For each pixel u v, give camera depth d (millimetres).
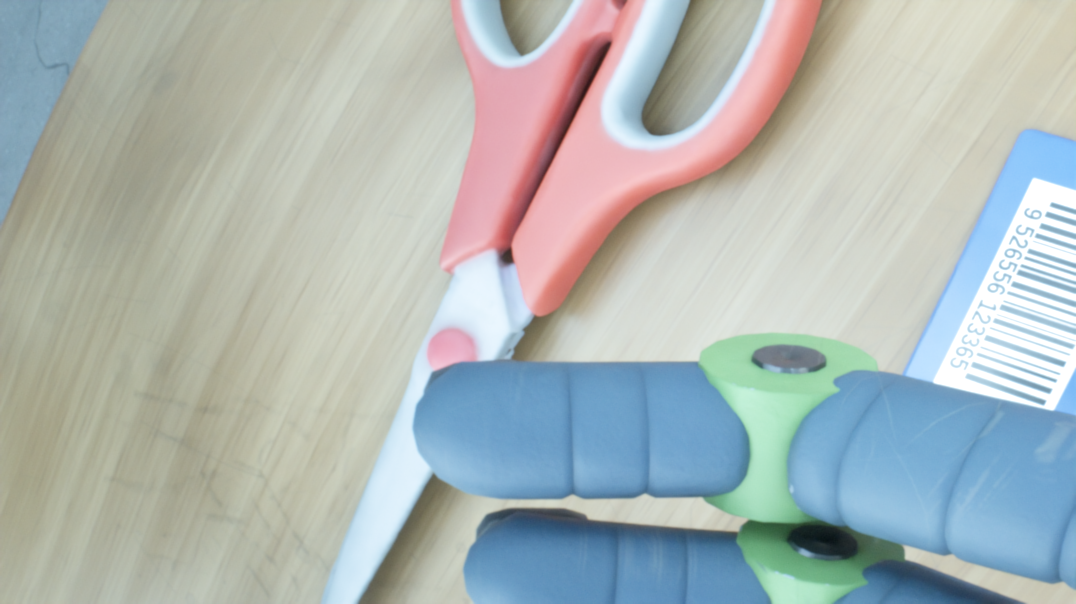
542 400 95
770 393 97
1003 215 198
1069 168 196
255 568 235
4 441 272
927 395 97
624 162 208
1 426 273
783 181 212
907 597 96
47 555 260
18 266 279
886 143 207
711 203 215
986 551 91
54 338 269
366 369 232
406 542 223
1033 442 91
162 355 253
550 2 233
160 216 260
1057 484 88
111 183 269
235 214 251
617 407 96
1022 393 192
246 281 247
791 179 211
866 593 96
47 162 281
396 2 246
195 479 244
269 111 253
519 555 94
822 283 206
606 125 210
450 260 216
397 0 246
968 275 198
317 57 251
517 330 214
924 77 207
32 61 1589
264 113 253
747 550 100
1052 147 198
